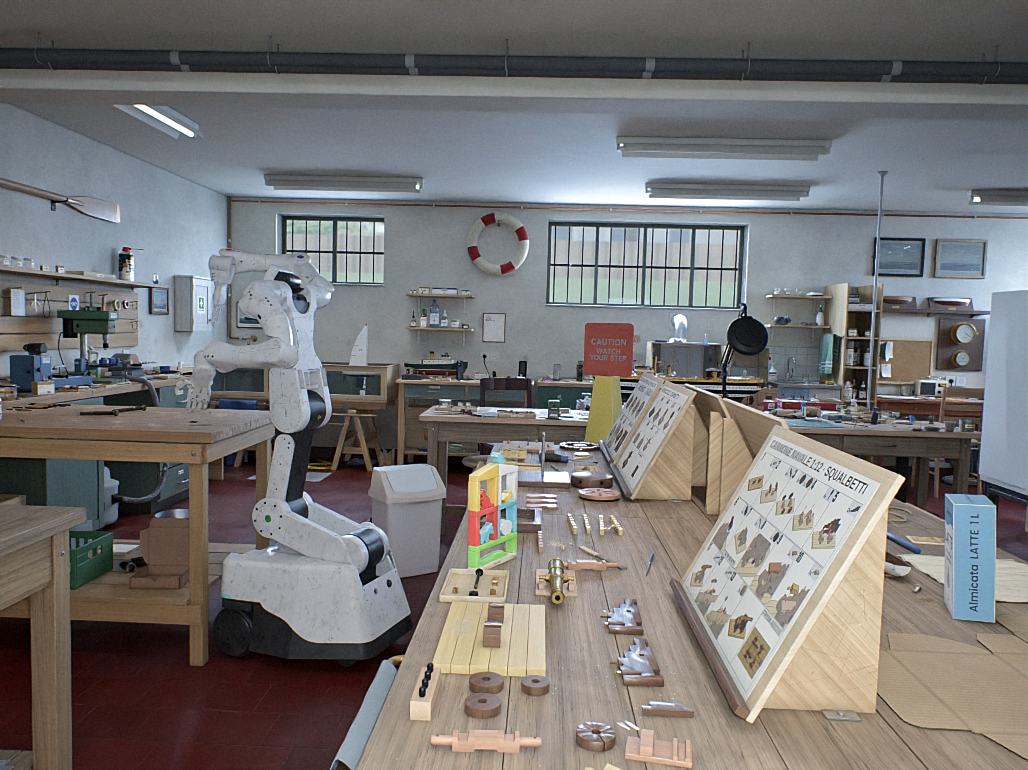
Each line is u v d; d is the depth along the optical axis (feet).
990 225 22.960
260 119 14.673
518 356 23.795
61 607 6.076
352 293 23.861
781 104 10.921
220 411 11.322
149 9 9.622
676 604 4.343
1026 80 10.278
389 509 12.704
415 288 23.772
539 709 3.098
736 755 2.799
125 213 18.036
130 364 16.430
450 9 9.362
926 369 23.262
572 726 2.972
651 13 9.318
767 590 3.385
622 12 9.312
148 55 10.397
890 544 5.746
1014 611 4.386
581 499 6.961
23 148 14.472
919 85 10.675
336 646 9.265
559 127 14.647
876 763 2.773
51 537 5.958
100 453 9.218
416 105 11.462
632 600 4.291
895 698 3.258
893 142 15.091
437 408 14.706
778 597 3.254
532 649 3.579
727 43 10.208
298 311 9.934
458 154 17.159
